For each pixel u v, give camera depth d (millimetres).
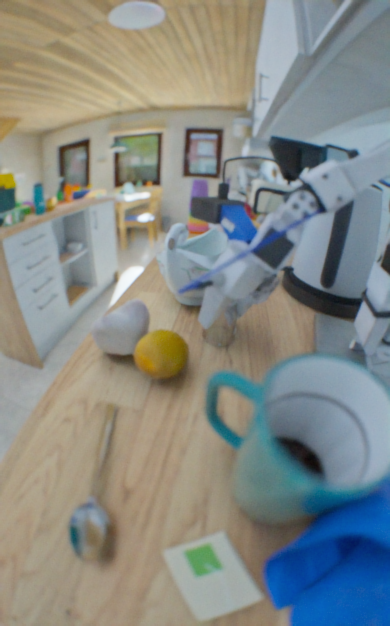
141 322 235
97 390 205
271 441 77
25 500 100
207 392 135
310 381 128
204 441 169
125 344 223
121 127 3599
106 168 4107
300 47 238
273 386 116
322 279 286
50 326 1407
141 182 4276
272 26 370
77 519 97
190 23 775
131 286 389
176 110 3337
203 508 121
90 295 2024
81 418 176
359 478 82
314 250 334
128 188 3847
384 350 203
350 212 227
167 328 295
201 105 3086
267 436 79
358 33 95
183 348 215
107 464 144
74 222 1697
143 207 4495
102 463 144
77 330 1717
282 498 75
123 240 3303
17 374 1254
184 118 3418
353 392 115
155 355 196
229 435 147
